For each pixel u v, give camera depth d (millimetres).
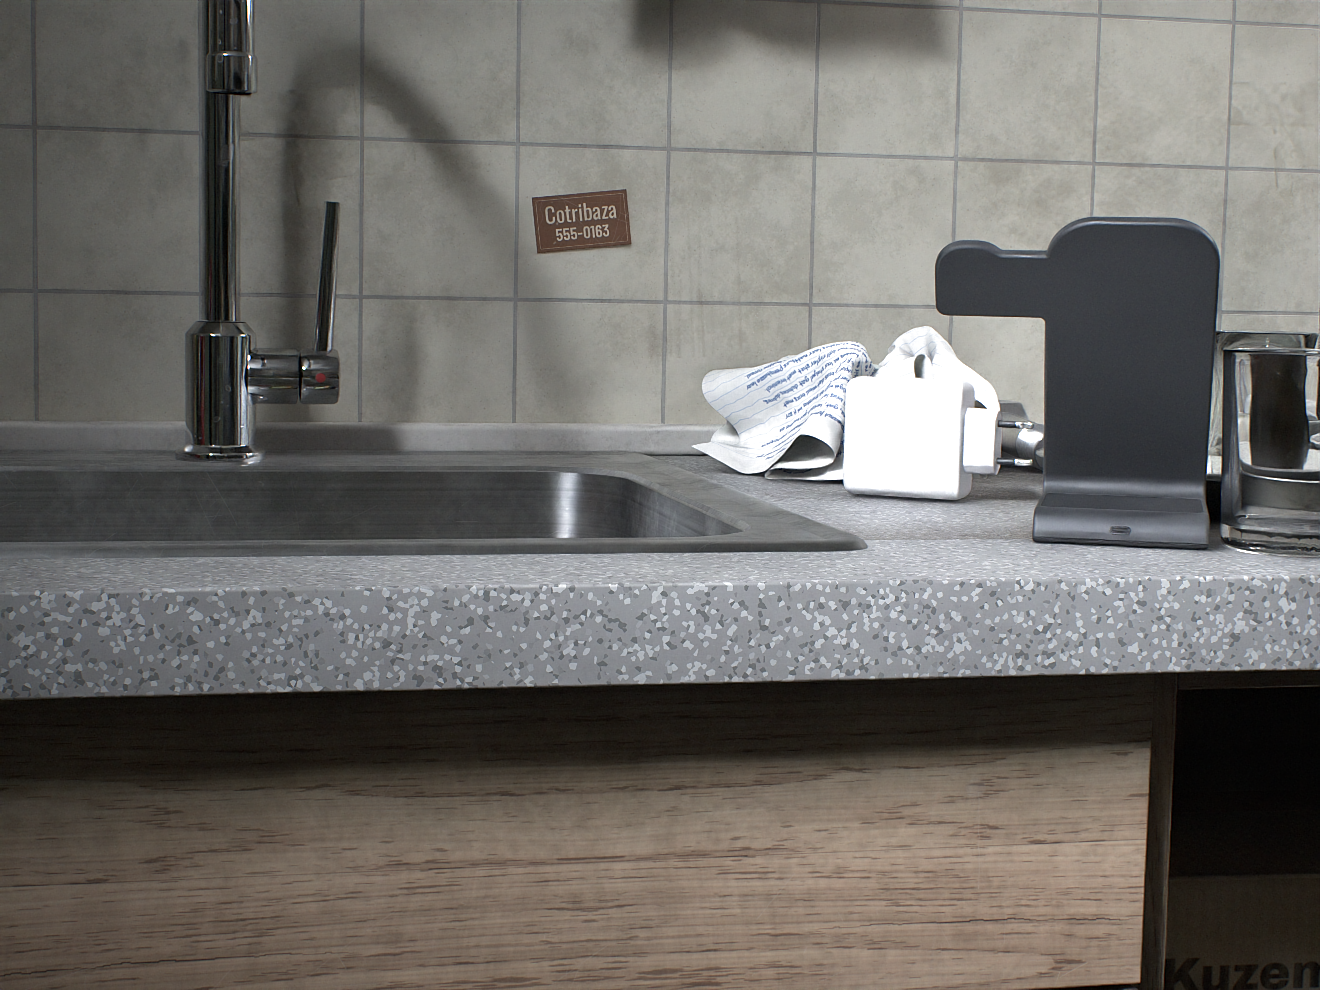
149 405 1386
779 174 1464
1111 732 942
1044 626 887
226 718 855
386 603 825
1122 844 949
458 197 1417
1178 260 1001
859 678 871
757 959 916
